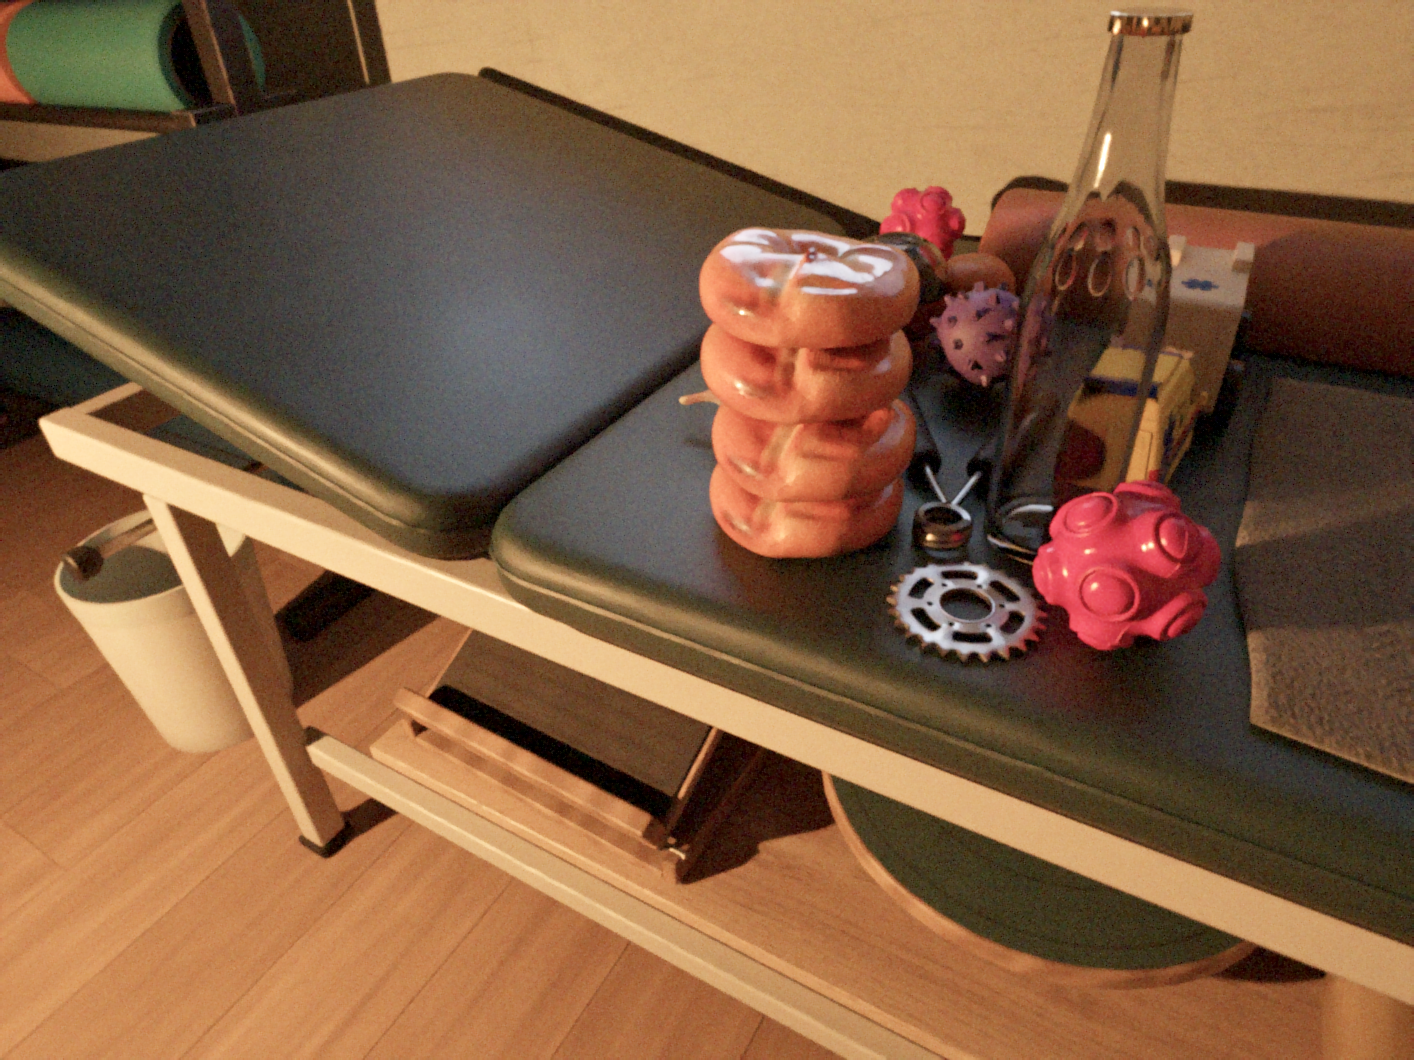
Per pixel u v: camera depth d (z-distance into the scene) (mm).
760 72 928
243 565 1067
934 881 666
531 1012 844
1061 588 379
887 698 389
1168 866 387
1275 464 498
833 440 418
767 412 404
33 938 927
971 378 576
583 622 473
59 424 779
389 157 845
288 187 764
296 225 717
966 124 852
